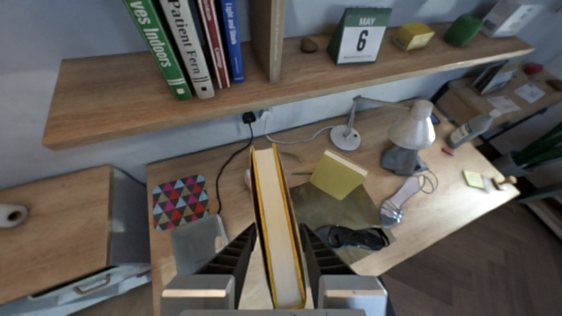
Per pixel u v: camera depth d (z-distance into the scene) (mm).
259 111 722
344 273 106
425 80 1032
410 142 582
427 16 657
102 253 520
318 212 708
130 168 729
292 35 528
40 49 361
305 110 845
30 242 513
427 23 685
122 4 352
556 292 1368
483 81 1124
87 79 363
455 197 813
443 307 1237
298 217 690
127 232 634
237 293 100
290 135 875
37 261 495
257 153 200
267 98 395
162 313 76
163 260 577
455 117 1145
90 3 336
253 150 198
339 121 957
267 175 187
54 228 535
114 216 595
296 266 142
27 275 478
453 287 1304
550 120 1652
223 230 595
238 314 69
